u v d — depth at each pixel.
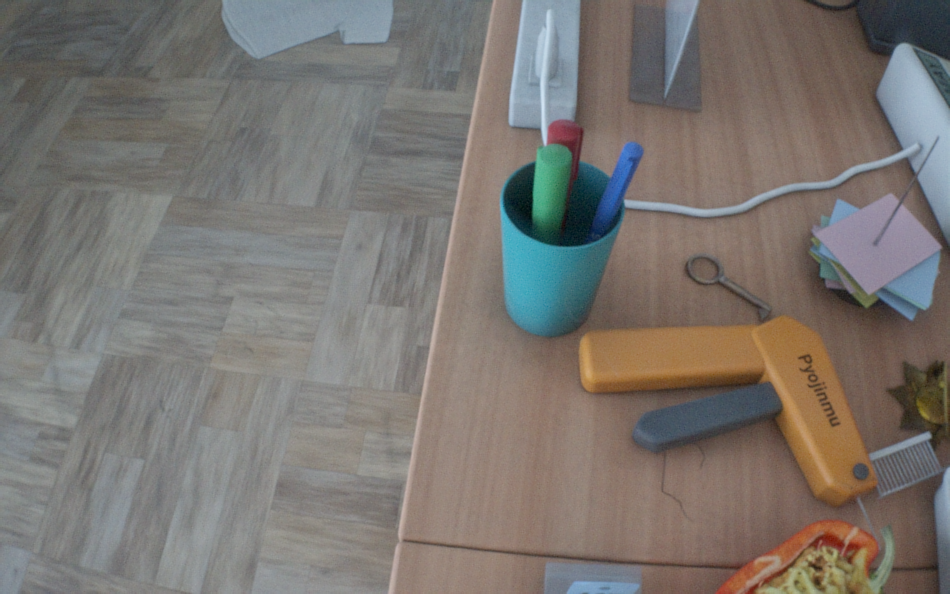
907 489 0.401
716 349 0.431
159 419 1.393
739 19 0.676
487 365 0.450
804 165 0.558
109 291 1.570
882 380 0.445
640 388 0.432
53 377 1.437
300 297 1.571
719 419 0.408
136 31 2.159
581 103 0.592
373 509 1.304
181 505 1.292
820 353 0.426
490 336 0.462
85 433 1.366
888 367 0.451
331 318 1.541
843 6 0.684
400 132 1.874
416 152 1.832
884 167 0.562
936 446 0.413
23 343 1.483
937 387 0.439
